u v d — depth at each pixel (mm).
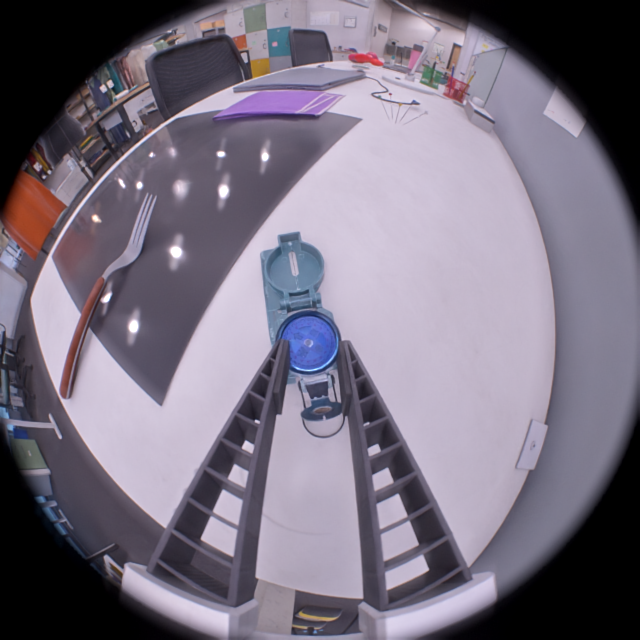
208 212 140
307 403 106
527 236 152
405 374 111
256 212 139
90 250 136
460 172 173
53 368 98
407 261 131
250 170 155
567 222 107
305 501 90
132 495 78
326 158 163
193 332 114
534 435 92
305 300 113
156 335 113
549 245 145
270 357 83
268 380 72
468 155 193
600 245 58
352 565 73
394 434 53
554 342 117
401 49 2114
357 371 83
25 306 874
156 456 92
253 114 196
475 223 147
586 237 78
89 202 168
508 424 100
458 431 101
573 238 100
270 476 94
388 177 157
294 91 244
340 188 150
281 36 916
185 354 112
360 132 185
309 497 91
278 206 143
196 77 290
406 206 147
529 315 123
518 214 162
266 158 161
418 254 133
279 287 122
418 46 399
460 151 193
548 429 90
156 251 131
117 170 187
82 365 104
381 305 122
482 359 113
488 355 114
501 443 96
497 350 115
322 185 151
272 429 65
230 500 87
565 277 116
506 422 100
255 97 229
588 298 80
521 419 100
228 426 53
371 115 208
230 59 316
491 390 107
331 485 93
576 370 82
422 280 128
